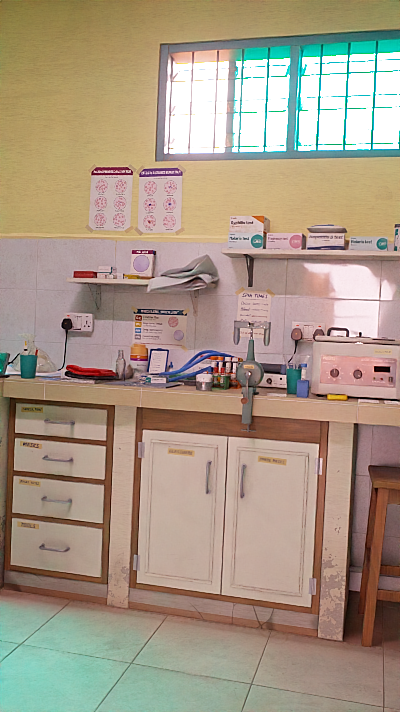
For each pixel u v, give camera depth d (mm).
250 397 2510
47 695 2069
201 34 3146
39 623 2560
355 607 2843
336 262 3010
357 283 2990
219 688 2153
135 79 3231
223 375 2711
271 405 2512
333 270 3014
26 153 3381
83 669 2234
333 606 2523
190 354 3186
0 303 3425
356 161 2987
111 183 3268
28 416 2814
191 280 2984
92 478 2761
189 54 3204
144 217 3231
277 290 3078
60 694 2078
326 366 2557
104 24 3264
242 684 2183
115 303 3272
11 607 2692
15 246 3397
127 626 2568
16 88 3386
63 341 3344
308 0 3023
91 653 2345
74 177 3321
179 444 2652
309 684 2202
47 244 3353
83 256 3307
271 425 2565
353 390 2535
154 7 3198
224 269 3136
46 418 2794
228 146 3157
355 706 2083
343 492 2504
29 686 2115
